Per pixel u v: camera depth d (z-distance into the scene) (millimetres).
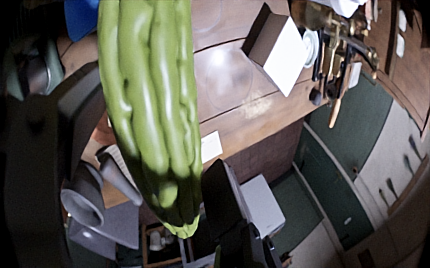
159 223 2124
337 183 1475
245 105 337
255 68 293
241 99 324
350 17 222
